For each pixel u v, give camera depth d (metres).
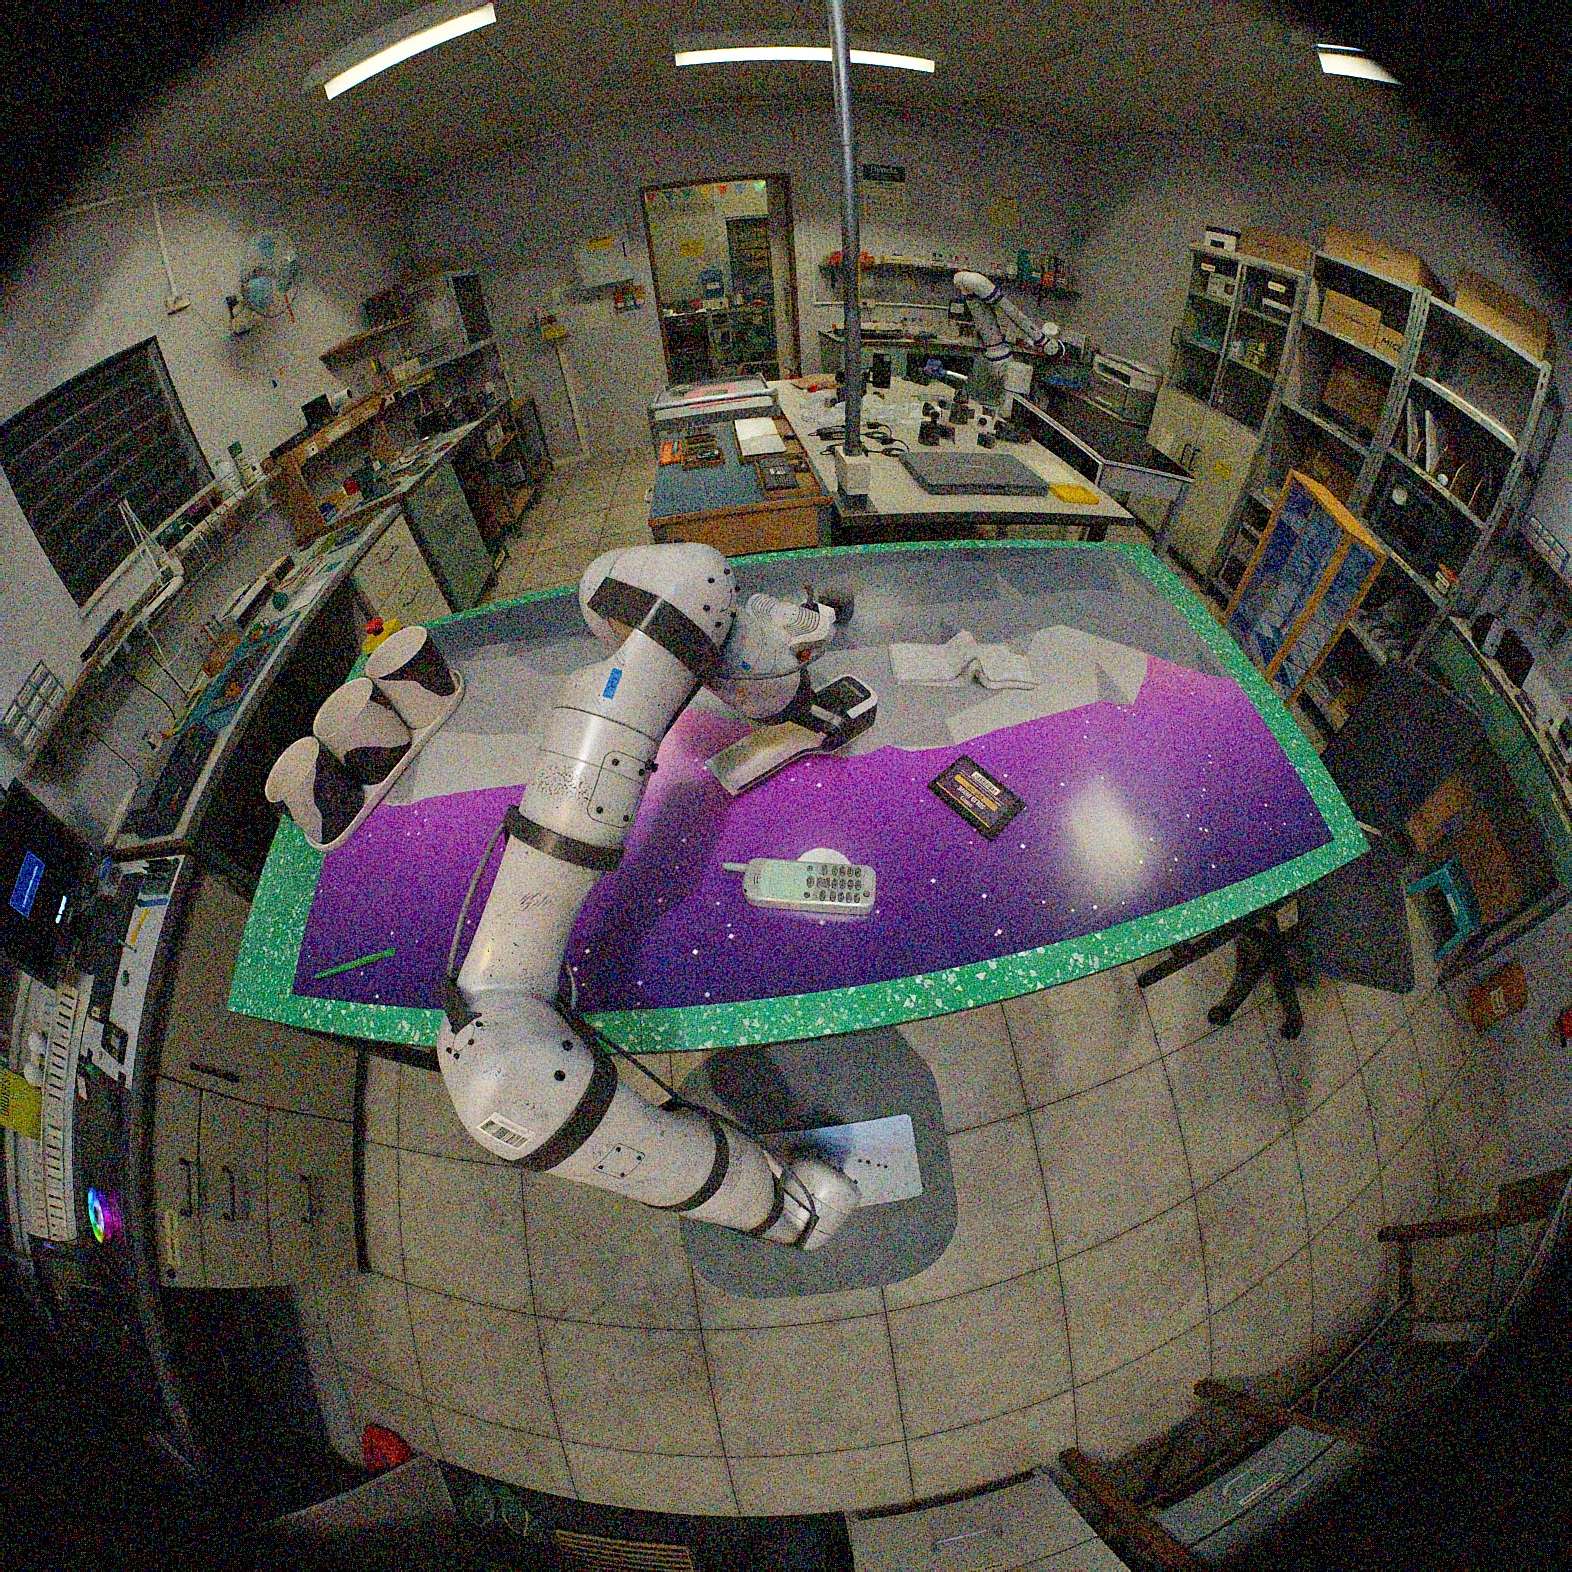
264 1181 0.508
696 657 0.304
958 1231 0.795
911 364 3.210
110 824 0.651
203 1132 0.421
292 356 1.191
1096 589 0.828
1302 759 0.572
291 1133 0.652
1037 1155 0.875
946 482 1.067
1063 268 2.309
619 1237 0.823
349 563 1.252
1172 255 1.513
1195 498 1.930
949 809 0.576
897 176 1.962
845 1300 0.720
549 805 0.266
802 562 0.900
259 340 0.958
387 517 1.439
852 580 0.856
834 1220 0.425
